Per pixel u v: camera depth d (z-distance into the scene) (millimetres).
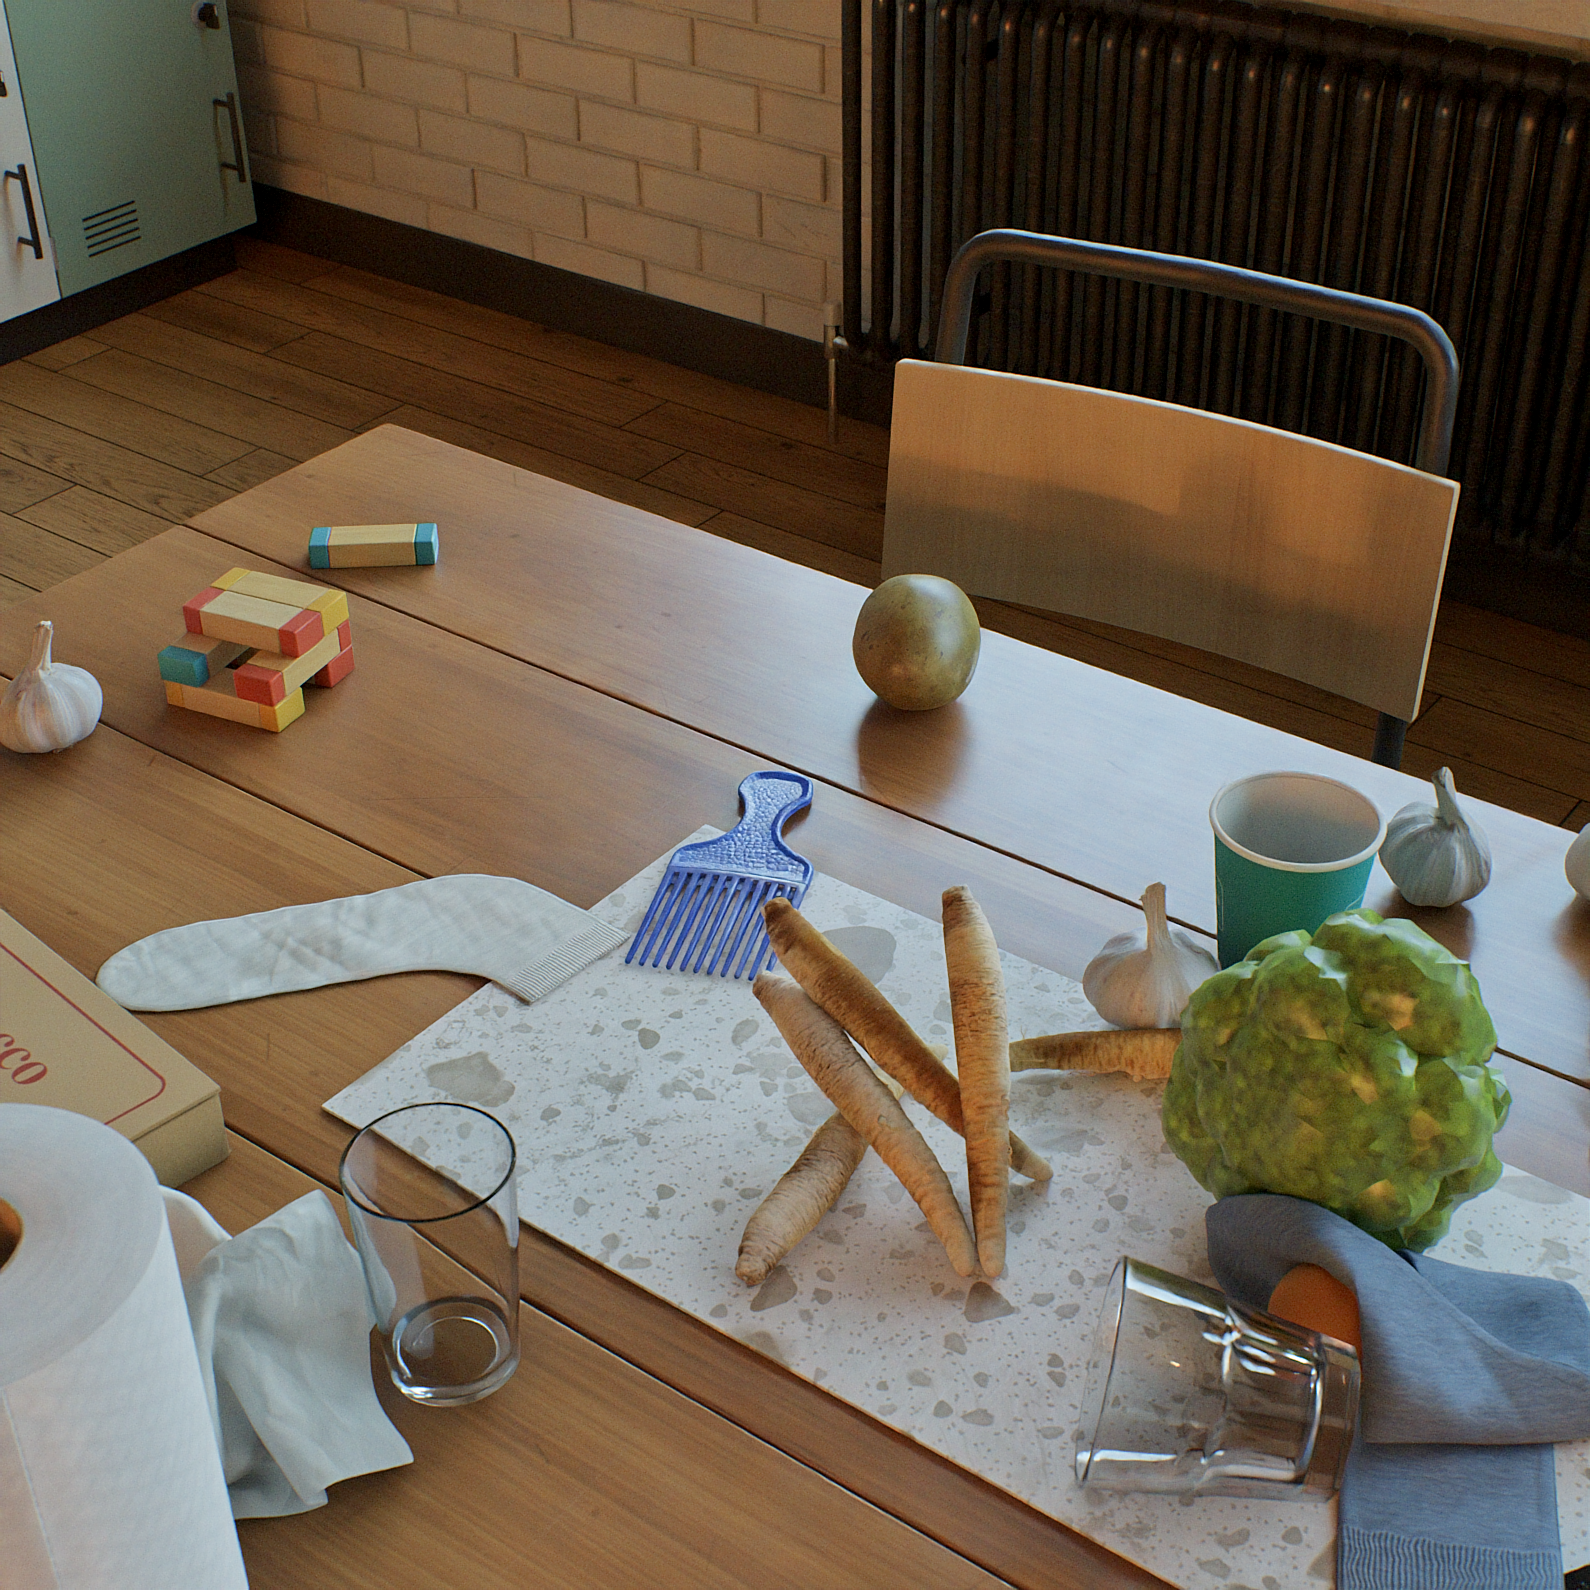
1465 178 2639
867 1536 876
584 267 3627
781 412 3446
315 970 1158
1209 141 2725
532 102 3537
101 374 3597
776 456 3327
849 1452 909
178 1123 1021
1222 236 2857
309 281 3893
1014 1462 900
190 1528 723
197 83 3671
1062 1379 934
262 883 1223
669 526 1544
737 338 3485
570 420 3435
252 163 3989
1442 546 1554
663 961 1159
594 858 1237
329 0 3702
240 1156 1052
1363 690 1633
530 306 3719
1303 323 2760
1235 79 2754
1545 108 2494
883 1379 936
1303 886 1071
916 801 1276
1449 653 2853
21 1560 672
